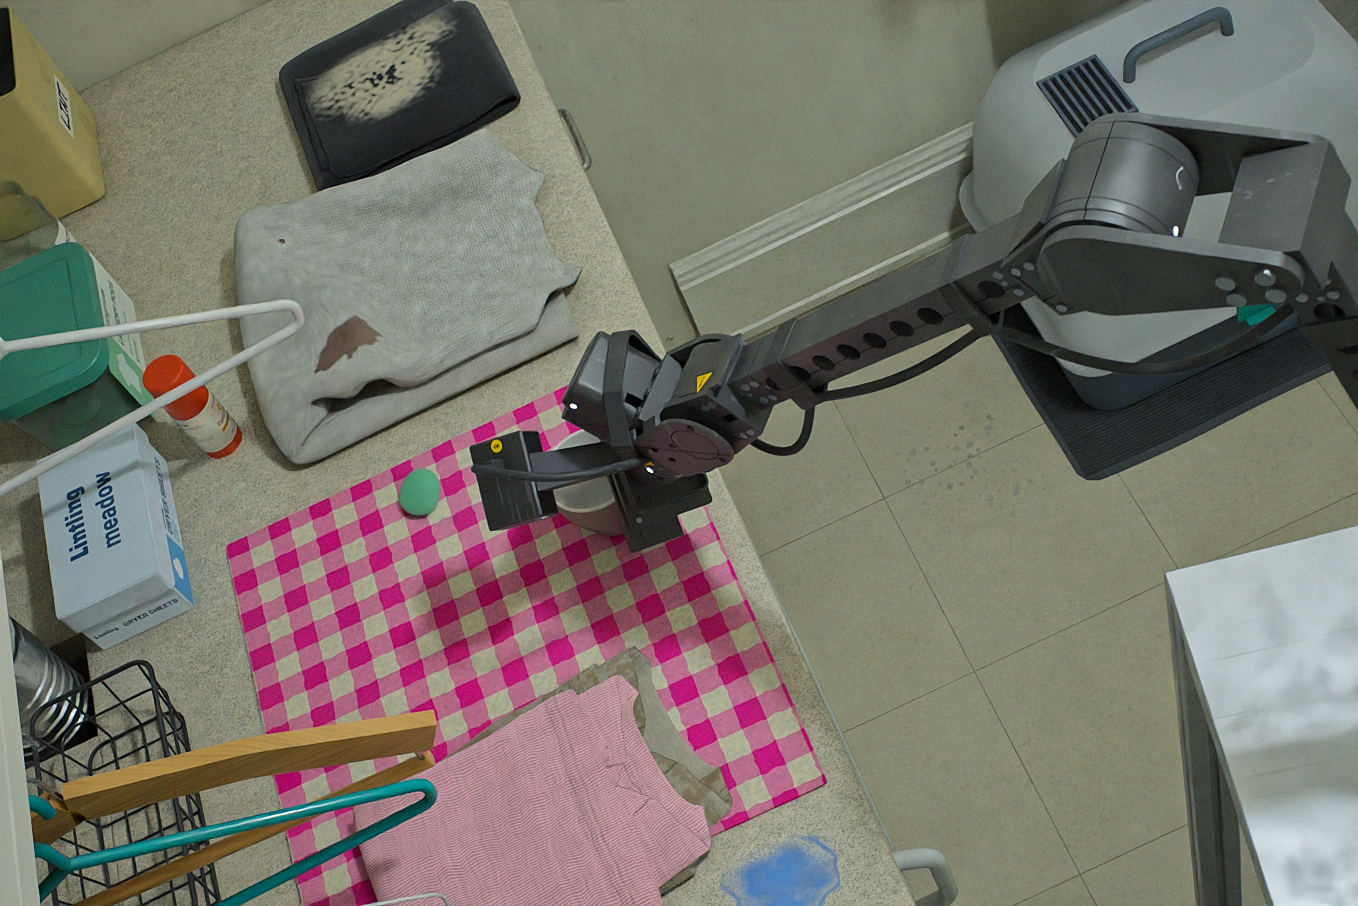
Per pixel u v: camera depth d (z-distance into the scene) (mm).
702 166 2440
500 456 1292
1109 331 2285
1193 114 2155
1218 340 2398
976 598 2365
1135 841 2128
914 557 2425
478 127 1788
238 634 1521
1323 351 892
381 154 1777
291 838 1391
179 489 1633
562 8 2159
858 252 2662
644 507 1359
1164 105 2175
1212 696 1227
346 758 1173
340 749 1162
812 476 2545
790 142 2464
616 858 1284
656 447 1223
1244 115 2147
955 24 2403
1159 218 851
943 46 2426
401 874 1316
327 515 1562
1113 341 2300
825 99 2425
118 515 1540
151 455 1619
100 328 1387
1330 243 831
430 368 1562
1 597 1018
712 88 2340
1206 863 1682
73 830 1410
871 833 1266
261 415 1656
